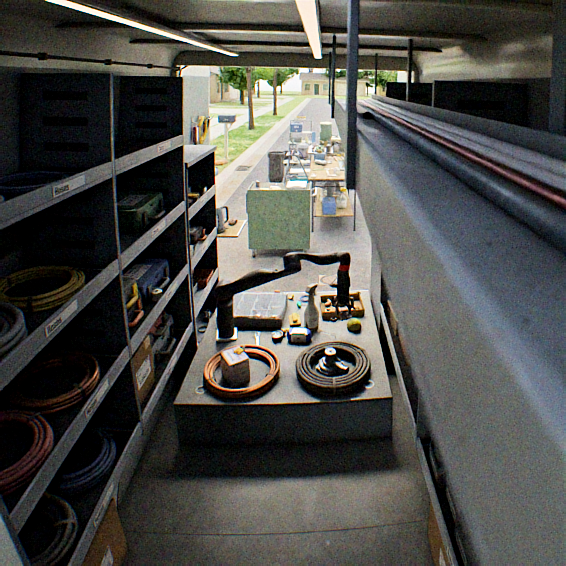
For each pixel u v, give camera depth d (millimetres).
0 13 1009
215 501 1393
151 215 1772
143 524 1237
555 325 197
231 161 11257
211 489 1447
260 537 1261
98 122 1247
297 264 2167
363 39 1803
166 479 1461
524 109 1335
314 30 1195
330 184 7253
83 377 1165
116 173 1294
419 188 479
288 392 1796
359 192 457
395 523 1356
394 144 832
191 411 1660
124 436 1292
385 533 1312
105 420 1314
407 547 1255
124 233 1609
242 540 1240
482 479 93
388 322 2223
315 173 6321
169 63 2548
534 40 1228
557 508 61
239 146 13763
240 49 2488
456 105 1299
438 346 138
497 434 87
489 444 91
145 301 1670
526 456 73
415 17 1181
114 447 1208
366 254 5377
